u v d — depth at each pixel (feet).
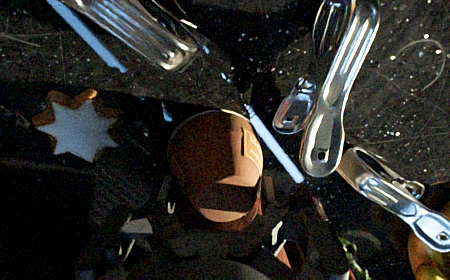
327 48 0.905
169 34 0.702
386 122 1.093
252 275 0.532
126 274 0.660
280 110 0.983
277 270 0.647
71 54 0.832
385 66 0.992
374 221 1.320
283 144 1.069
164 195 0.852
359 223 1.311
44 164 0.966
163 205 0.810
